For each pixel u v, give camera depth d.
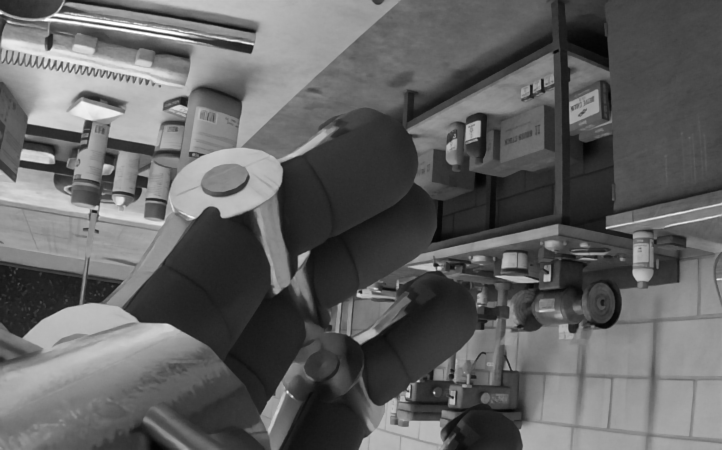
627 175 1.931
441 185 3.556
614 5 2.055
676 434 2.225
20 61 1.110
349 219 0.096
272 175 0.088
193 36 0.944
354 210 0.095
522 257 2.427
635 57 1.946
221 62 1.106
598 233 2.199
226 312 0.078
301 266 0.105
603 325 2.329
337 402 0.111
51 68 1.096
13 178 1.385
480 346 3.521
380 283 3.768
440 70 3.101
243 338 0.097
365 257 0.112
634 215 1.848
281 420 0.111
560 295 2.418
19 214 8.084
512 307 2.655
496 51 2.841
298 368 0.117
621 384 2.549
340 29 0.964
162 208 1.842
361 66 3.133
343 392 0.111
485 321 3.044
